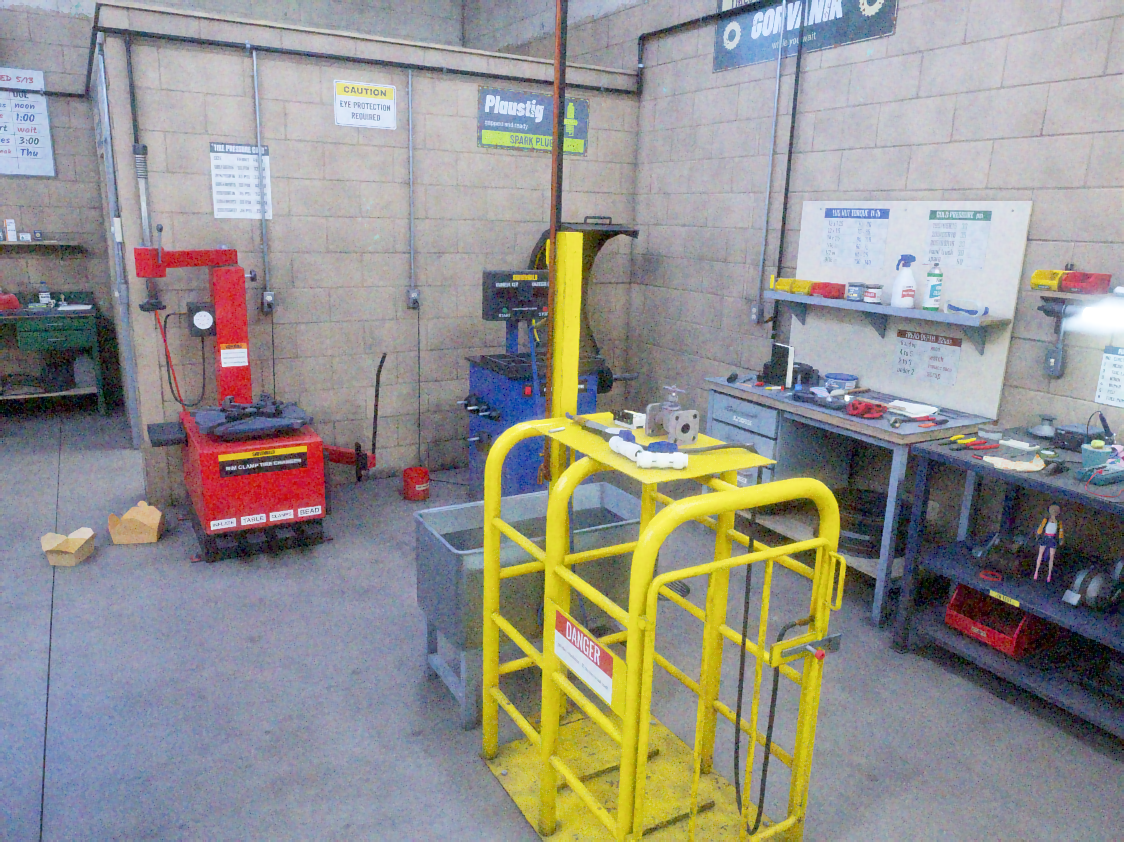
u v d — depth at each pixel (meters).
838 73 4.133
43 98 6.372
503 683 3.007
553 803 2.245
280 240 4.637
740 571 4.029
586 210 5.566
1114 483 2.715
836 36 4.118
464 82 4.956
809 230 4.365
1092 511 3.271
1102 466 2.727
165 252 3.899
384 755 2.590
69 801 2.351
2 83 6.227
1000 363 3.520
